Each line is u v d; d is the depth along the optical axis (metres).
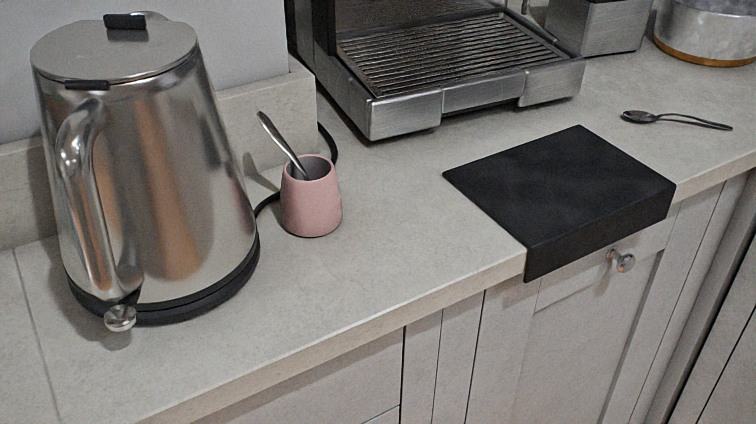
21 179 0.618
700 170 0.770
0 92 0.587
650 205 0.730
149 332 0.568
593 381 1.021
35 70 0.477
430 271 0.631
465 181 0.736
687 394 1.137
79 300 0.579
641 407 1.182
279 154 0.757
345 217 0.694
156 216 0.516
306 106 0.741
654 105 0.889
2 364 0.539
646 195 0.721
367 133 0.783
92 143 0.441
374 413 0.721
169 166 0.504
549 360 0.899
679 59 1.000
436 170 0.763
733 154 0.798
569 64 0.841
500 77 0.806
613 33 0.978
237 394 0.545
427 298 0.614
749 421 1.042
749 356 1.004
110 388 0.522
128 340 0.561
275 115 0.726
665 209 0.753
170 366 0.540
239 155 0.729
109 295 0.488
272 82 0.711
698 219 0.888
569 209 0.700
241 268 0.595
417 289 0.612
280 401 0.623
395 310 0.598
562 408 1.014
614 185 0.734
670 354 1.113
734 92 0.921
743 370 1.021
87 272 0.471
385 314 0.593
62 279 0.616
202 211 0.538
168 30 0.522
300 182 0.632
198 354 0.550
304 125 0.754
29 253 0.644
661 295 0.960
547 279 0.763
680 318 1.048
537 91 0.843
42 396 0.516
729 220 0.943
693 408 1.135
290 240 0.664
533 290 0.759
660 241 0.864
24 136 0.618
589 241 0.702
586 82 0.938
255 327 0.574
